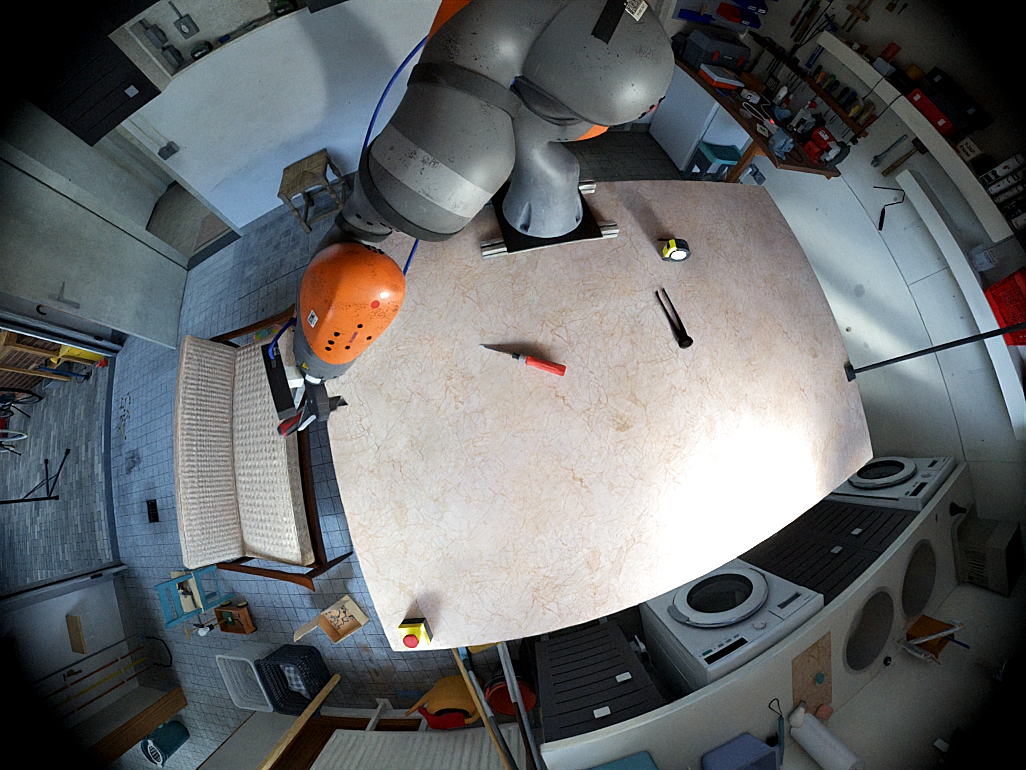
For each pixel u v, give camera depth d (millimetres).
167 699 989
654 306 840
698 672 734
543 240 830
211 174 1330
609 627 1251
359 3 819
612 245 881
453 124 195
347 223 325
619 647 1060
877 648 572
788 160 1083
